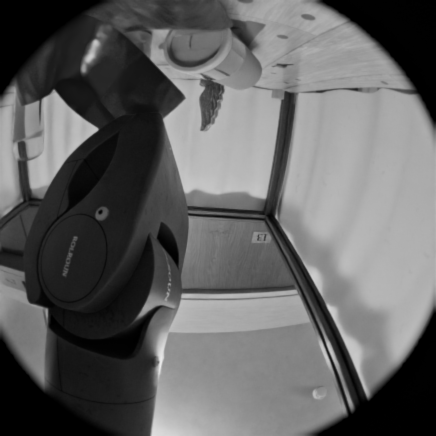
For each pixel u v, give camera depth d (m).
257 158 0.859
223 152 0.833
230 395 1.018
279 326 1.561
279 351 1.346
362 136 0.392
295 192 0.750
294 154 0.735
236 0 0.131
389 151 0.291
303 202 0.694
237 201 0.943
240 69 0.249
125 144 0.099
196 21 0.133
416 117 0.201
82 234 0.075
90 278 0.067
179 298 0.121
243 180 0.906
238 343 1.420
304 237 0.655
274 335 1.489
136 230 0.076
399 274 0.263
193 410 0.899
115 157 0.094
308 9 0.116
